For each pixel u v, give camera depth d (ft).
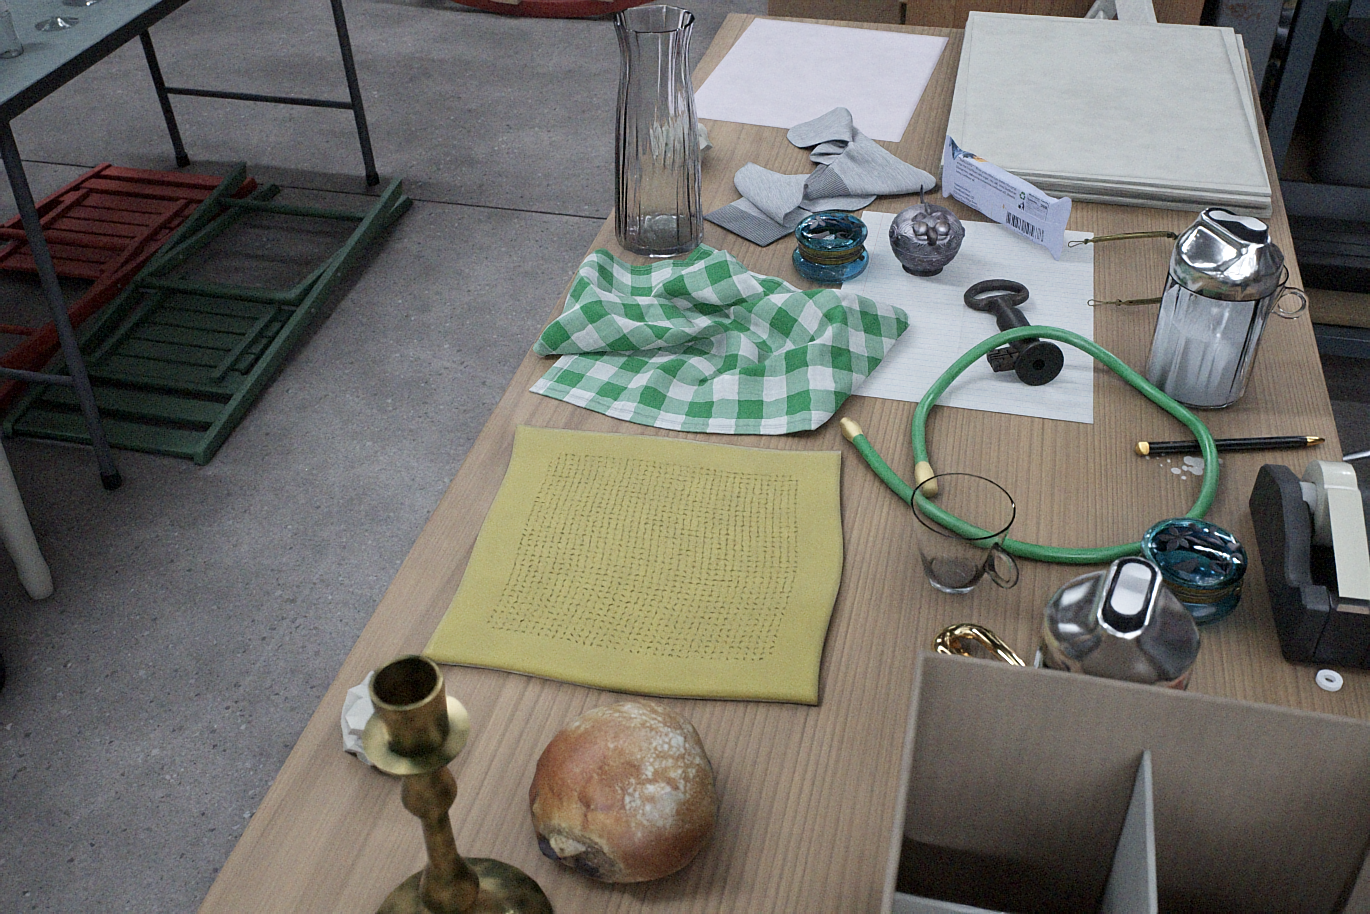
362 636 2.741
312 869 2.304
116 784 6.053
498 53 12.832
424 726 1.798
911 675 2.630
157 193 10.395
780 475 3.103
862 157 4.196
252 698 6.444
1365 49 8.326
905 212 3.767
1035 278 3.800
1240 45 4.963
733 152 4.479
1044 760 1.968
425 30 13.341
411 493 7.642
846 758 2.472
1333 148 8.814
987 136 4.358
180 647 6.719
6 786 6.055
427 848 2.009
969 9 6.815
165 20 13.692
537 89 12.138
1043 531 2.956
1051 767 1.973
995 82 4.700
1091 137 4.338
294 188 10.674
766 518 2.988
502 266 9.645
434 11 13.758
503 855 2.319
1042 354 3.335
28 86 6.208
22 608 6.960
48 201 10.204
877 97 4.809
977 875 2.168
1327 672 2.600
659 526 2.971
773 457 3.153
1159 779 1.935
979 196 4.017
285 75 12.499
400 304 9.260
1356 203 8.513
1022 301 3.648
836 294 3.428
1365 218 8.537
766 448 3.209
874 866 2.289
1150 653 2.104
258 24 13.555
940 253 3.721
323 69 12.596
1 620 6.893
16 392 8.377
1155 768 1.923
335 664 6.609
